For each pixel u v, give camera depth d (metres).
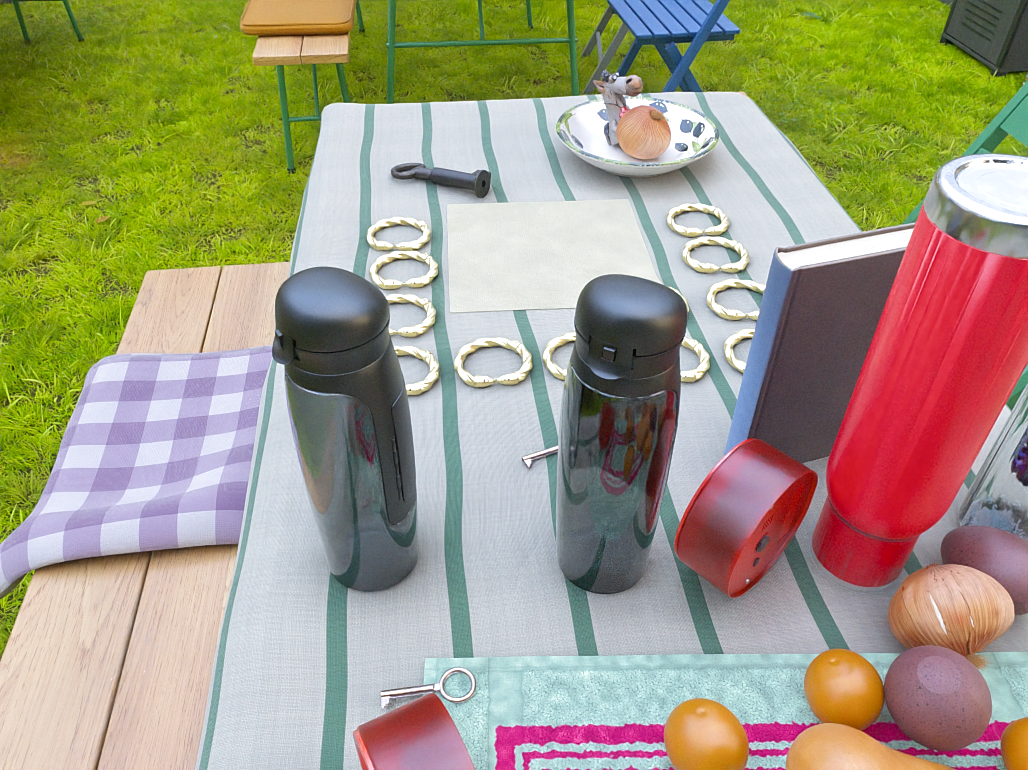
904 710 0.502
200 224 2.532
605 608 0.619
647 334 0.467
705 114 1.313
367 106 1.314
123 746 0.843
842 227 1.036
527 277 0.955
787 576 0.642
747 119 1.288
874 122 3.102
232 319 1.395
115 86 3.312
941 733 0.491
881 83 3.365
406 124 1.277
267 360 1.292
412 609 0.617
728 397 0.800
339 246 0.997
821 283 0.594
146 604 0.969
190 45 3.644
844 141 2.993
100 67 3.442
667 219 1.045
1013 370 0.478
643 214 1.070
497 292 0.932
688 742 0.492
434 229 1.038
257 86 3.306
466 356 0.846
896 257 0.600
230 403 1.224
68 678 0.899
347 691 0.567
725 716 0.500
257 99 3.231
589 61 3.574
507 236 1.025
